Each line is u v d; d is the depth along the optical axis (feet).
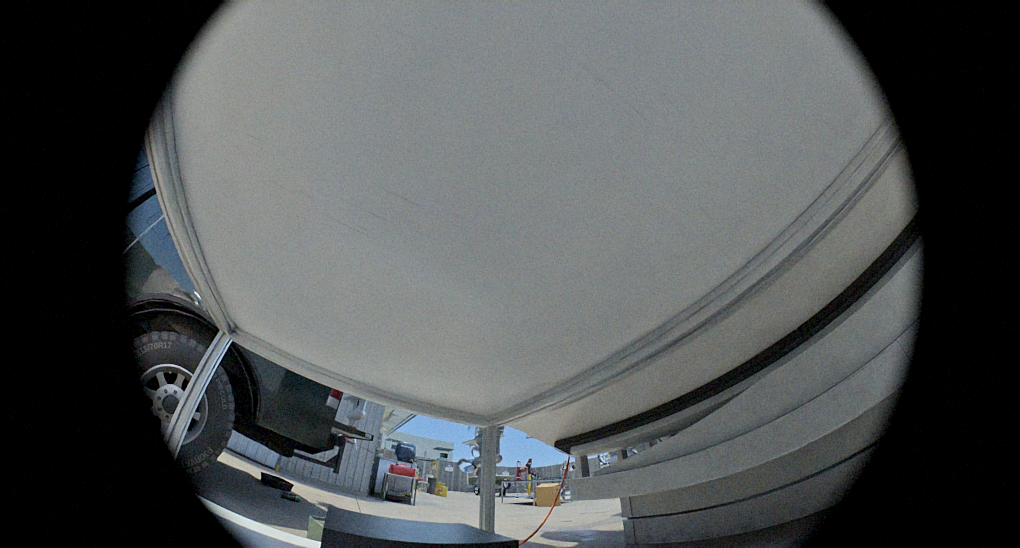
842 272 1.942
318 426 4.579
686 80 0.767
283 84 0.682
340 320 1.818
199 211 1.008
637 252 1.382
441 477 35.780
